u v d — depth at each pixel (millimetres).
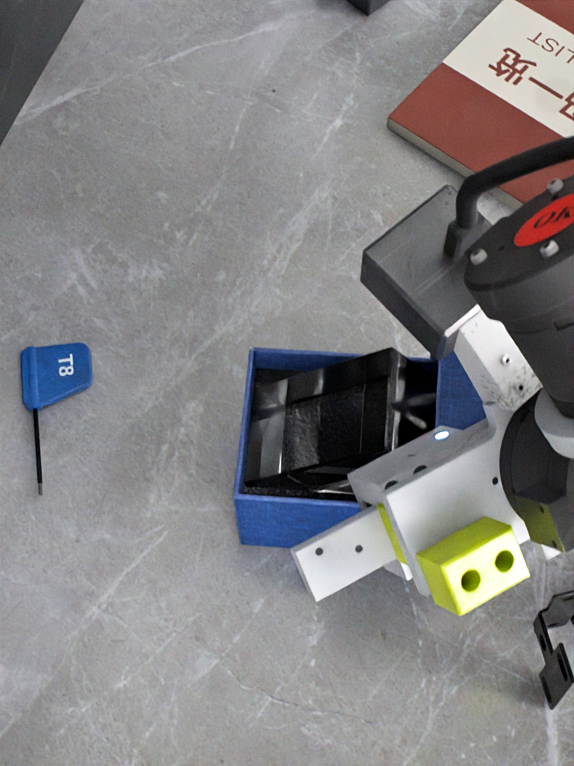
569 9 808
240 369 708
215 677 635
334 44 807
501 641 642
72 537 666
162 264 737
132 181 761
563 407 393
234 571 658
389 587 655
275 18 816
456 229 454
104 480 680
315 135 776
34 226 748
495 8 808
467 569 467
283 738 622
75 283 731
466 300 465
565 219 377
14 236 745
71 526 669
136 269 735
